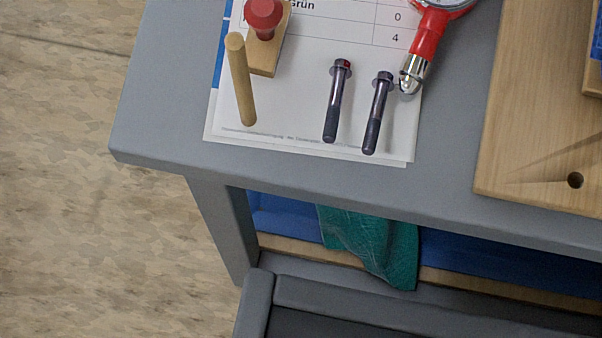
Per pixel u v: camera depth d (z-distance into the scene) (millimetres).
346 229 1419
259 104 771
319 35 784
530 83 748
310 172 759
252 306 1016
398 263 1439
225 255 1335
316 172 759
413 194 755
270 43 761
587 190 728
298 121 768
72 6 1737
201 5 791
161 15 789
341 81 759
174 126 768
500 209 752
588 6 762
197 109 771
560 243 748
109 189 1661
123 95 774
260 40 761
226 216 1081
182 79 777
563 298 1436
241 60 632
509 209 752
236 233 1164
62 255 1636
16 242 1641
